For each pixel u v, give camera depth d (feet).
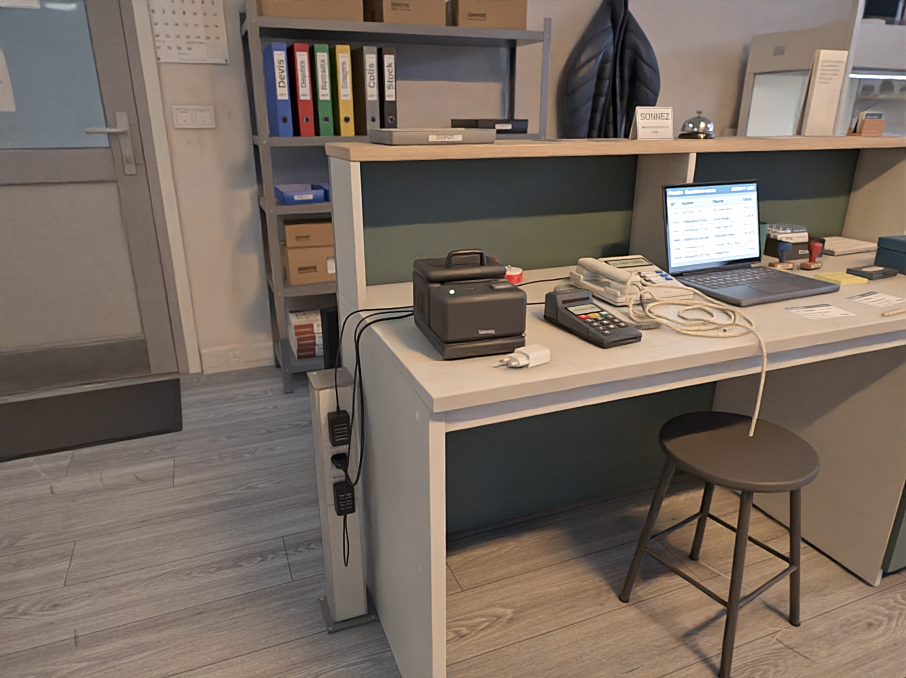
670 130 4.906
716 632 4.640
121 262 8.569
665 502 6.199
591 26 9.484
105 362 8.842
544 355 3.156
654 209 5.062
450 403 2.849
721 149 4.716
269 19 7.142
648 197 5.111
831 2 11.575
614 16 9.568
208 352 9.216
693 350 3.368
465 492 5.605
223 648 4.502
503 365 3.166
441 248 4.774
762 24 11.163
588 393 3.269
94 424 7.726
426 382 2.965
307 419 7.894
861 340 3.979
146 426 7.675
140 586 5.095
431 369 3.117
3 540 5.647
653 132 4.837
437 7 7.952
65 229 8.199
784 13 11.264
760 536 5.698
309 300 9.663
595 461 6.084
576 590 5.051
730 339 3.533
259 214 8.786
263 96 7.359
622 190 5.219
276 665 4.362
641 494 6.330
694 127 4.945
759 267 4.967
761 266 5.004
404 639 3.993
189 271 8.880
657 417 6.211
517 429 5.600
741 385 6.062
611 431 6.037
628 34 9.663
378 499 4.193
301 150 8.929
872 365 4.818
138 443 7.317
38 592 5.031
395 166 4.444
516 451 5.676
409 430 3.250
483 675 4.284
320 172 9.123
